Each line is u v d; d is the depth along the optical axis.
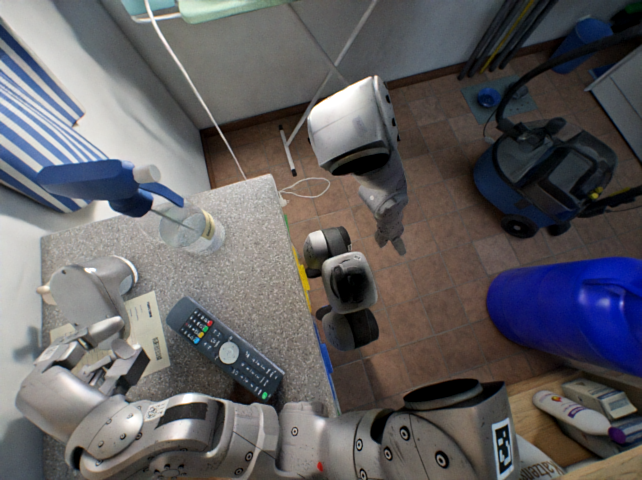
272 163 1.433
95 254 0.398
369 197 0.374
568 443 0.985
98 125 0.618
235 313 0.372
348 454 0.193
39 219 0.414
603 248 1.280
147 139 0.830
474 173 1.293
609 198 0.992
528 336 0.997
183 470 0.191
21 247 0.377
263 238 0.400
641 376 0.717
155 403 0.220
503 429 0.136
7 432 0.304
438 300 1.227
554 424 1.002
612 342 0.717
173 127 1.070
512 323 1.051
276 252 0.394
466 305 1.219
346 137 0.181
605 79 1.432
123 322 0.303
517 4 1.164
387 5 1.058
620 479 0.629
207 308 0.374
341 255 0.521
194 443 0.194
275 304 0.374
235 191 0.422
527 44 1.524
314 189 1.387
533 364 1.149
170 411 0.205
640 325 0.677
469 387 0.159
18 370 0.331
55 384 0.218
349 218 1.341
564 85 1.540
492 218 1.329
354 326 0.525
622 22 1.474
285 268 0.388
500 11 1.178
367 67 1.340
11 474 0.297
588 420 0.823
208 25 0.937
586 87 1.512
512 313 1.038
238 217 0.410
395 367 1.154
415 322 1.203
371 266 1.275
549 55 1.601
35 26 0.516
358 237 1.313
